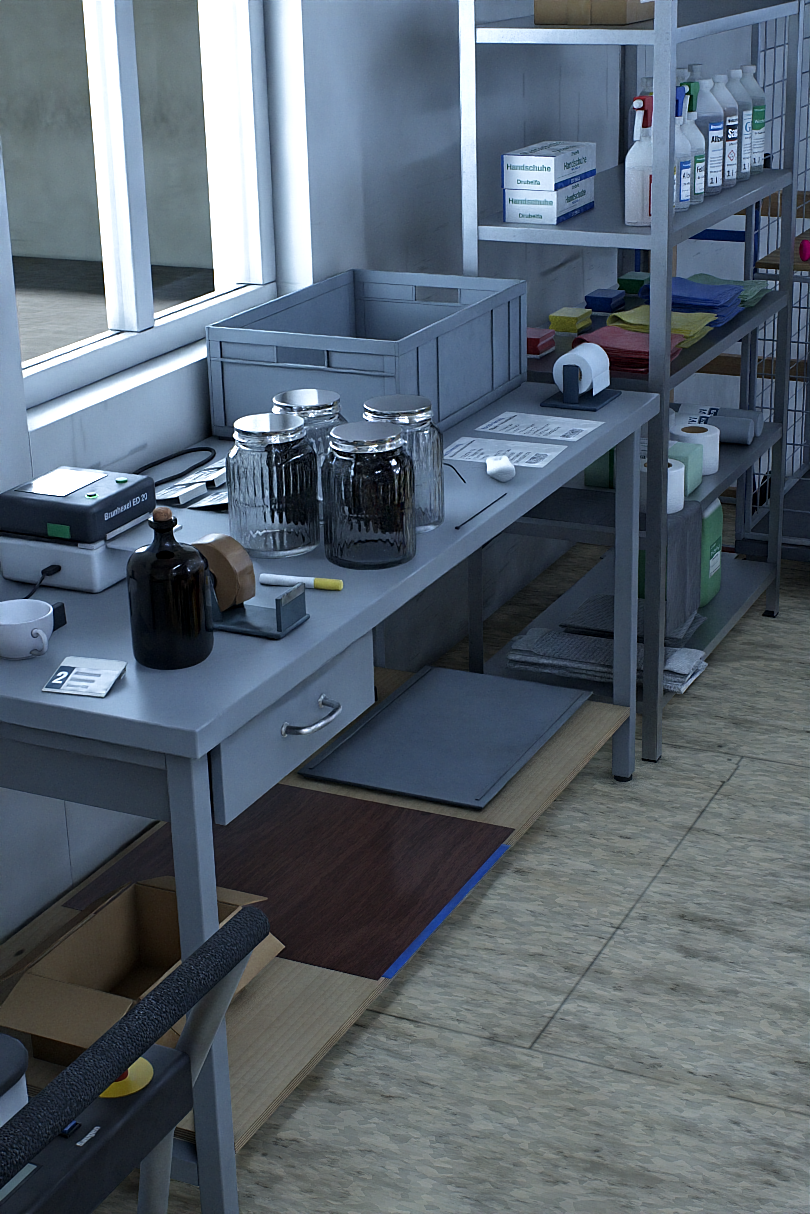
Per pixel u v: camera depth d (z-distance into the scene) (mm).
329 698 2770
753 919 3613
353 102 4071
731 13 4127
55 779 2657
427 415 3075
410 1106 3087
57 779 2655
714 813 4026
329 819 3647
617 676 4097
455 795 3700
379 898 3358
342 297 4062
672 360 4142
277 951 3004
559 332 4393
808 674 4711
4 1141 1317
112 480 2950
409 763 3840
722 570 5017
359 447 2898
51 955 2927
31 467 3213
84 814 3495
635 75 4793
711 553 4736
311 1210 2849
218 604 2734
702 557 4710
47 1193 1480
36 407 3342
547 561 5483
